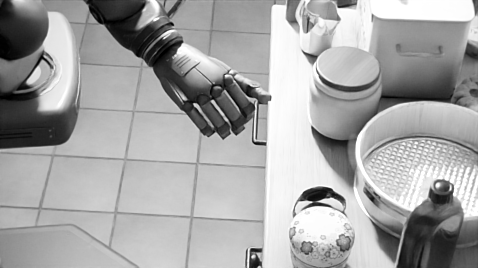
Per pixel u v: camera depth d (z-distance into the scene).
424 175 1.633
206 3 3.412
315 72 1.634
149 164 2.864
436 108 1.658
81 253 2.299
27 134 1.681
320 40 1.809
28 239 2.323
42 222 2.696
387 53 1.697
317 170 1.634
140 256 2.626
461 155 1.669
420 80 1.737
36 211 2.723
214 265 2.614
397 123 1.668
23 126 1.670
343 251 1.427
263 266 1.492
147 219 2.717
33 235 2.332
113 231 2.685
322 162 1.647
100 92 3.073
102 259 2.289
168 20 1.354
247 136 2.960
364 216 1.567
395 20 1.648
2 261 2.274
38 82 1.715
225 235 2.687
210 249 2.651
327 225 1.440
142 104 3.041
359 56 1.649
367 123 1.612
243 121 1.319
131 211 2.735
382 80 1.737
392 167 1.644
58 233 2.339
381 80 1.636
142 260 2.617
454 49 1.690
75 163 2.856
